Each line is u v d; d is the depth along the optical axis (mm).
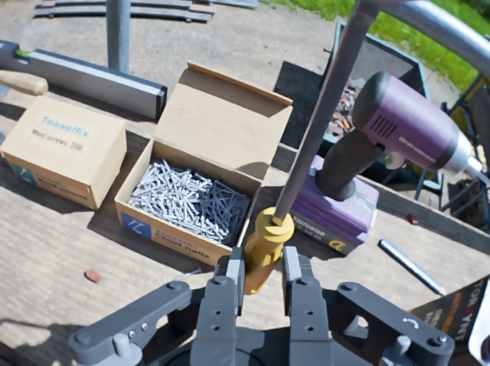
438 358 82
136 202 409
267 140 420
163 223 366
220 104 421
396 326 100
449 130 278
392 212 538
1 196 392
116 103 514
